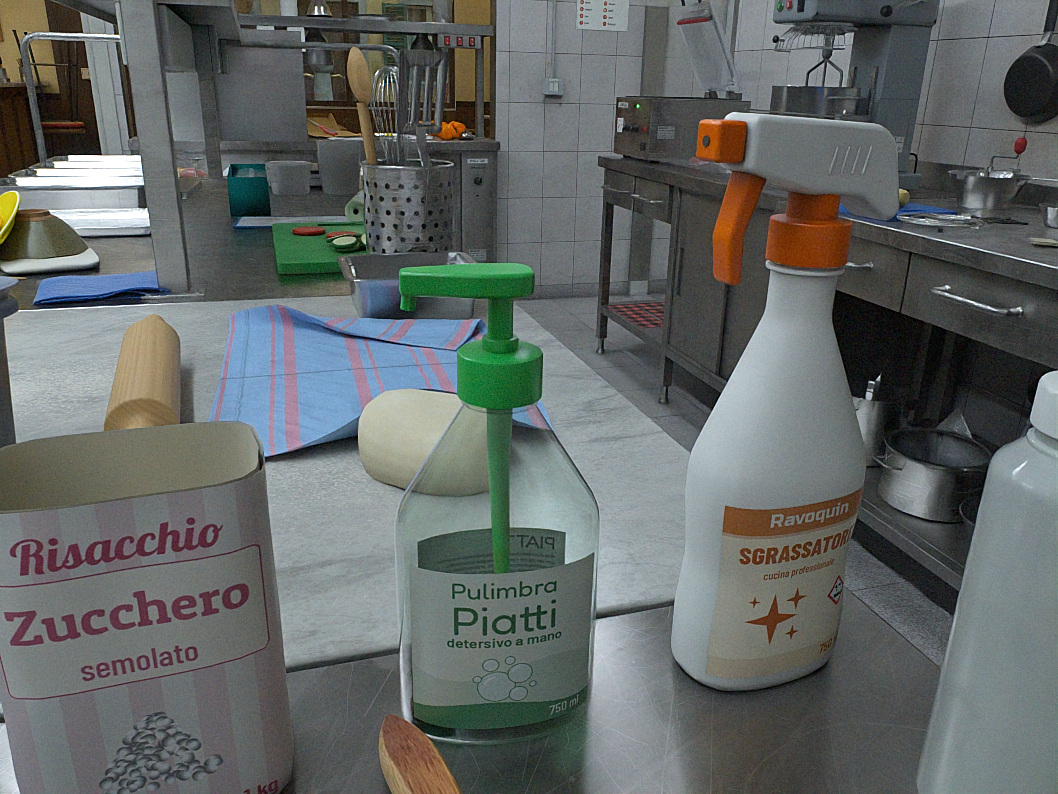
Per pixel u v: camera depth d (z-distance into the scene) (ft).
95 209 5.682
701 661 1.359
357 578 1.662
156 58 3.450
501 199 15.272
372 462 2.041
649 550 1.790
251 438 1.105
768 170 1.102
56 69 26.186
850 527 1.338
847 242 1.178
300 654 1.438
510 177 15.184
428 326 3.251
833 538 1.315
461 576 1.132
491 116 14.977
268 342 3.102
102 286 3.811
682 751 1.249
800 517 1.263
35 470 1.066
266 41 8.161
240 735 1.072
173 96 8.128
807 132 1.105
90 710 0.984
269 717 1.090
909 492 6.758
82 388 2.629
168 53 3.572
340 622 1.526
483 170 14.598
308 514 1.902
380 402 2.069
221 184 7.723
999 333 5.474
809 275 1.177
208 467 1.145
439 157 14.381
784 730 1.295
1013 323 5.363
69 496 1.095
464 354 1.100
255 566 1.012
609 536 1.841
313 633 1.494
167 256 3.720
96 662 0.968
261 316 3.286
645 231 16.246
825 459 1.255
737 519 1.251
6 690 0.961
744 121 1.092
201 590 0.982
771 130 1.083
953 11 8.413
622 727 1.293
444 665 1.187
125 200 5.858
